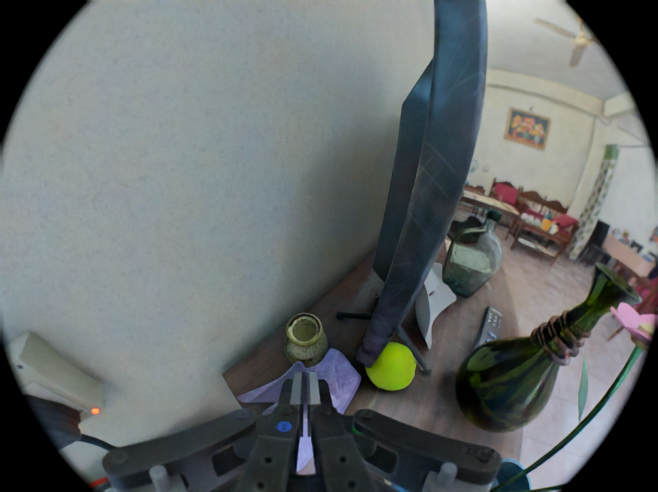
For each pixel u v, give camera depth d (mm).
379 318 126
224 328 191
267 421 51
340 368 211
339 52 155
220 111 105
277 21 89
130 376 94
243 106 117
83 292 58
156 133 77
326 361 202
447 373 196
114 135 55
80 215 51
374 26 166
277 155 165
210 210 134
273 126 147
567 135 1048
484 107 1960
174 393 144
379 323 128
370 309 319
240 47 86
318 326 206
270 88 125
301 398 66
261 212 179
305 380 89
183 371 152
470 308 305
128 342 94
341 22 129
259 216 178
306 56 131
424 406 160
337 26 130
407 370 164
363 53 183
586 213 1058
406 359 172
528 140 1640
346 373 206
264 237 195
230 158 130
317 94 166
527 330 659
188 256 131
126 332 92
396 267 98
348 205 321
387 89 271
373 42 184
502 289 346
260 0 66
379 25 171
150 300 109
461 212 2883
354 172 293
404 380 159
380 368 174
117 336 84
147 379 111
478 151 2406
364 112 247
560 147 1235
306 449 122
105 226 68
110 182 64
